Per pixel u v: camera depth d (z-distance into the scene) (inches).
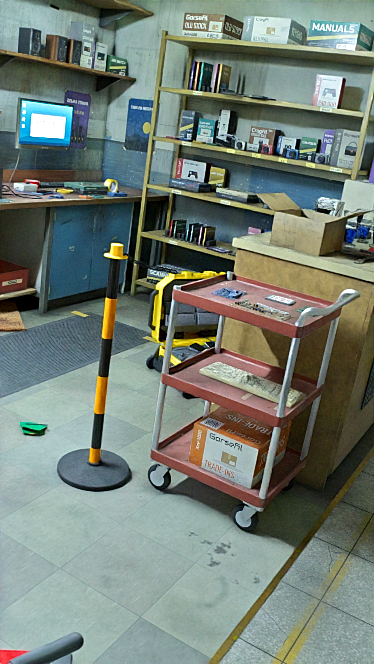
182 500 91.07
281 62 166.57
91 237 169.20
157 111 172.07
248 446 84.29
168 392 126.32
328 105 153.23
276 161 173.20
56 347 140.12
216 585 74.97
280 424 78.72
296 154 157.31
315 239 92.56
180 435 97.42
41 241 157.39
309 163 151.98
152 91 189.07
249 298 86.93
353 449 114.07
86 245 168.36
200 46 169.90
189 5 176.89
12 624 64.63
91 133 195.85
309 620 71.43
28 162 176.79
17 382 120.23
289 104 151.50
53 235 156.09
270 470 80.90
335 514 93.12
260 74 170.33
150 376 132.71
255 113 173.45
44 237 155.41
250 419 91.98
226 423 89.63
